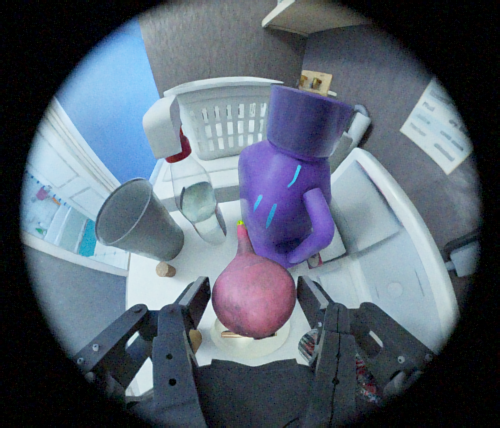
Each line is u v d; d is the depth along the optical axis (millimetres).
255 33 312
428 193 178
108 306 563
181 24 200
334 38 217
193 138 348
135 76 838
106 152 743
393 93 174
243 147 432
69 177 526
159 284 230
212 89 227
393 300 151
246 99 277
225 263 267
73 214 964
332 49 263
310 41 325
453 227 112
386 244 187
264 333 67
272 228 142
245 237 115
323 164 103
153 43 233
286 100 63
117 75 564
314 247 116
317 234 106
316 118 64
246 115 323
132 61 665
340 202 271
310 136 75
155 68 352
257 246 197
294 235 185
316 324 56
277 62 470
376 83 206
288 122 74
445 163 112
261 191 127
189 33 254
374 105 257
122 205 187
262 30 298
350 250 246
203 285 81
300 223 147
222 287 81
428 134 132
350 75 276
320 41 280
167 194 361
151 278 234
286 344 181
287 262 194
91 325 352
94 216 1022
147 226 156
